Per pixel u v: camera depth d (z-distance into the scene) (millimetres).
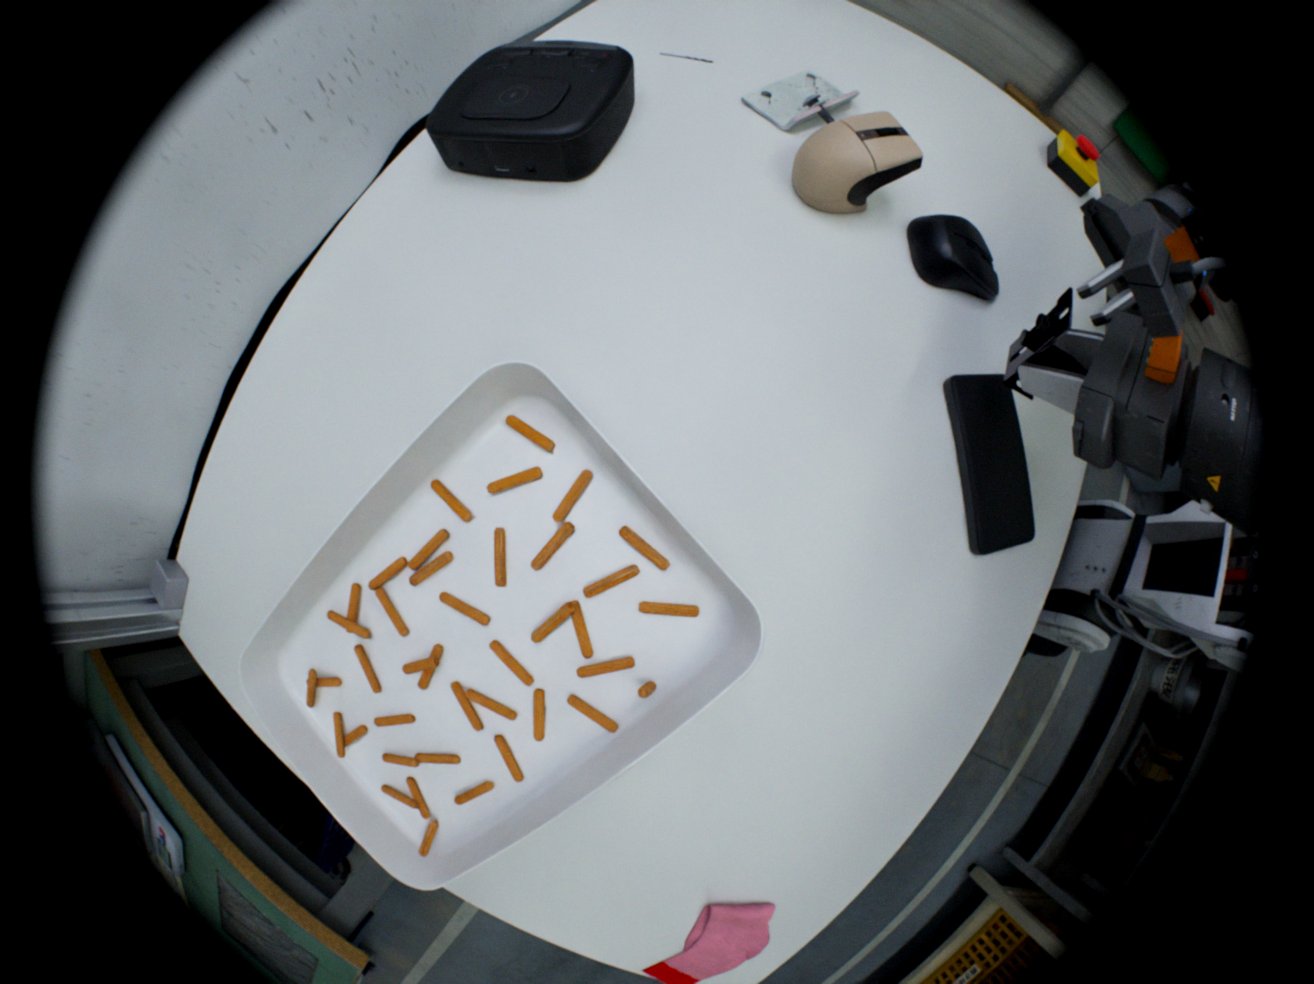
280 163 248
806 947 973
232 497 337
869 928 975
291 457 340
